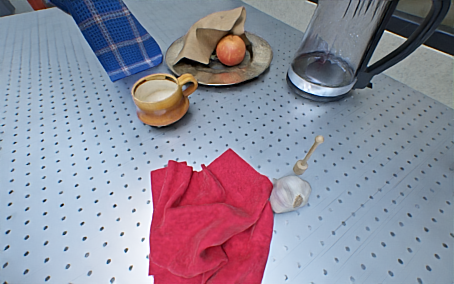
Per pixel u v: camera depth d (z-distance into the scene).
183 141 0.387
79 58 0.585
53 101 0.464
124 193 0.320
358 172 0.341
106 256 0.265
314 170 0.344
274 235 0.280
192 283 0.244
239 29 0.502
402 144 0.378
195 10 0.817
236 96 0.471
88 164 0.355
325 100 0.448
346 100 0.461
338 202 0.309
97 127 0.411
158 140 0.389
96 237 0.280
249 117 0.426
